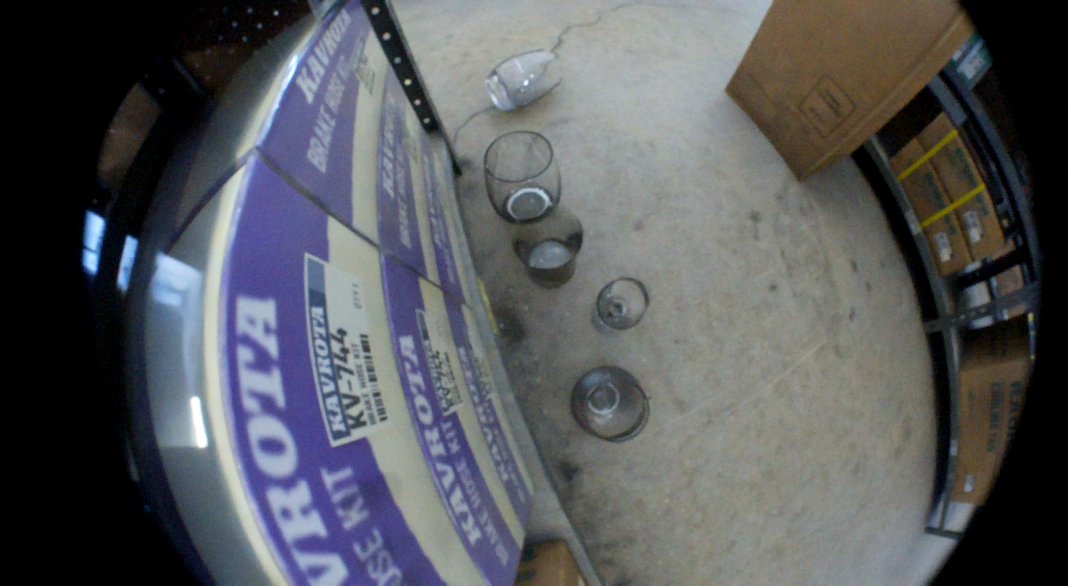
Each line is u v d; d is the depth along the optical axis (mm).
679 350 375
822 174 486
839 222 446
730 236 429
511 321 388
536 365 370
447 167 348
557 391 360
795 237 431
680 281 405
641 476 322
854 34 184
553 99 519
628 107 514
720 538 278
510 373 293
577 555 210
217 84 109
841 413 327
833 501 269
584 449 336
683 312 391
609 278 407
